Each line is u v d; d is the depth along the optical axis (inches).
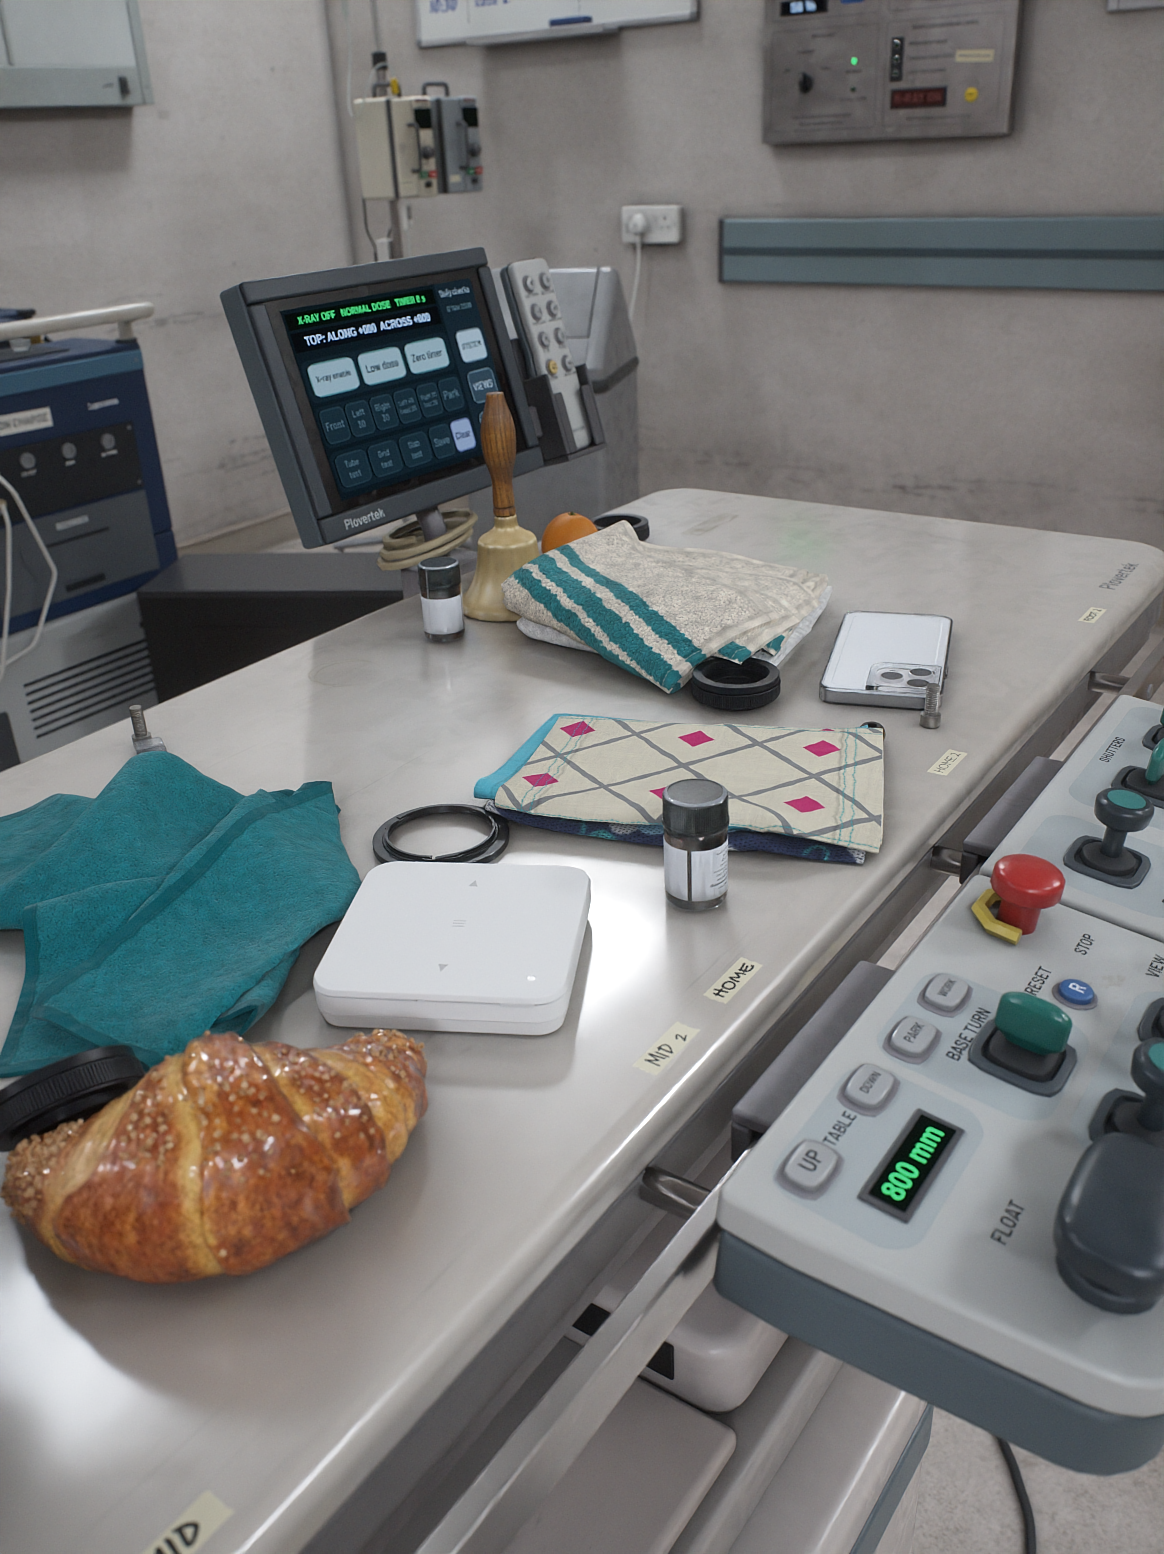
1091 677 35.87
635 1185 19.35
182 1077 16.40
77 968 22.09
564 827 26.65
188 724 32.78
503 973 20.99
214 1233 15.56
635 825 26.53
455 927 22.28
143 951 22.55
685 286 137.47
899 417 129.65
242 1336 15.80
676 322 139.70
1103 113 109.39
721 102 127.68
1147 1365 15.09
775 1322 17.45
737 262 132.21
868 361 129.26
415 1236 17.12
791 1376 25.42
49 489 86.77
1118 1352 15.22
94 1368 15.48
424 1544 14.17
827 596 37.88
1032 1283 16.00
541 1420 15.48
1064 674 33.41
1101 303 115.12
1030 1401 15.78
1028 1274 16.11
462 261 46.05
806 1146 17.54
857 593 39.44
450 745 30.92
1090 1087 19.05
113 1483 14.12
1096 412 118.87
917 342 125.76
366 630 38.48
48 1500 13.97
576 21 130.16
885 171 121.32
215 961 22.51
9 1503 13.96
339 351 41.71
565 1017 21.21
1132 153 109.30
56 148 127.47
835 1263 16.33
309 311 40.79
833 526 46.04
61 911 23.24
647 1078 19.75
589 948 22.97
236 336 39.76
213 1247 15.63
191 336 145.05
